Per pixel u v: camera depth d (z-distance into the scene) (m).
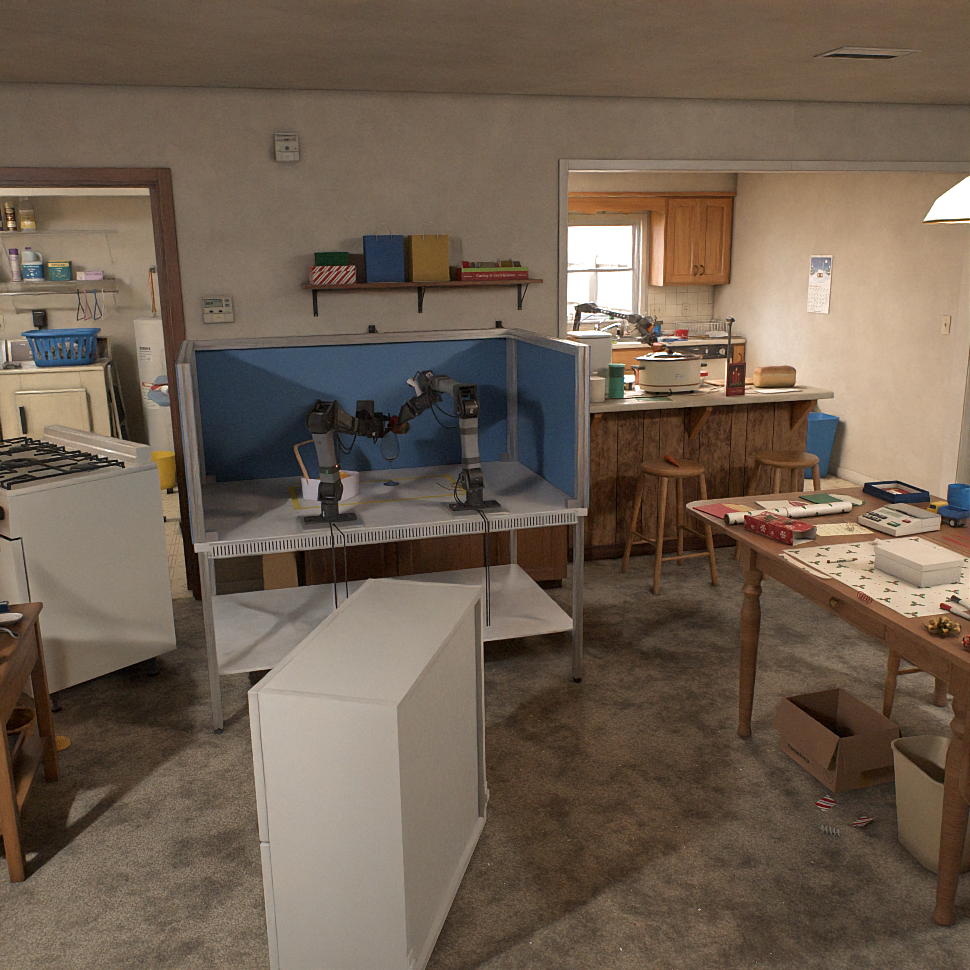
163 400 5.694
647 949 2.365
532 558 4.722
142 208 7.439
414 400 3.847
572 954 2.352
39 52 3.503
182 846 2.807
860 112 5.108
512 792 3.060
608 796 3.028
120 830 2.891
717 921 2.460
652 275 8.526
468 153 4.644
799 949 2.356
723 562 5.248
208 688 3.831
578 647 3.798
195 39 3.335
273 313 4.588
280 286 4.567
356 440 4.281
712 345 8.297
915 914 2.472
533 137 4.705
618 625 4.399
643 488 5.312
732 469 5.426
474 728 2.784
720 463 5.398
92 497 3.594
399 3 2.898
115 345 7.618
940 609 2.507
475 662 2.762
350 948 2.197
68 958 2.367
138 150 4.280
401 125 4.537
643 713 3.564
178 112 4.285
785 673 3.875
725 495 5.453
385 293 4.699
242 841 2.826
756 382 5.424
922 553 2.749
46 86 4.133
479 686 2.781
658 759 3.241
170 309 4.456
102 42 3.357
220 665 3.505
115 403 7.079
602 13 3.064
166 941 2.420
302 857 2.168
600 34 3.364
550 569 4.759
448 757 2.511
